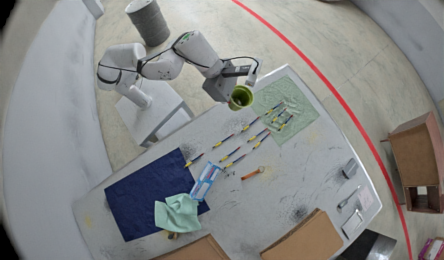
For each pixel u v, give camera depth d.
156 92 1.025
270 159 0.775
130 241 0.642
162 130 1.406
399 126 1.317
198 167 0.772
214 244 0.623
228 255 0.635
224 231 0.677
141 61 0.350
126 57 0.378
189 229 0.674
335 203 0.690
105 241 0.625
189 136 0.819
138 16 1.455
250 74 0.388
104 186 0.737
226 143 0.804
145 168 0.771
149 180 0.752
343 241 0.569
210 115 0.849
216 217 0.699
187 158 0.785
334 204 0.689
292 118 0.823
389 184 1.373
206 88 0.461
